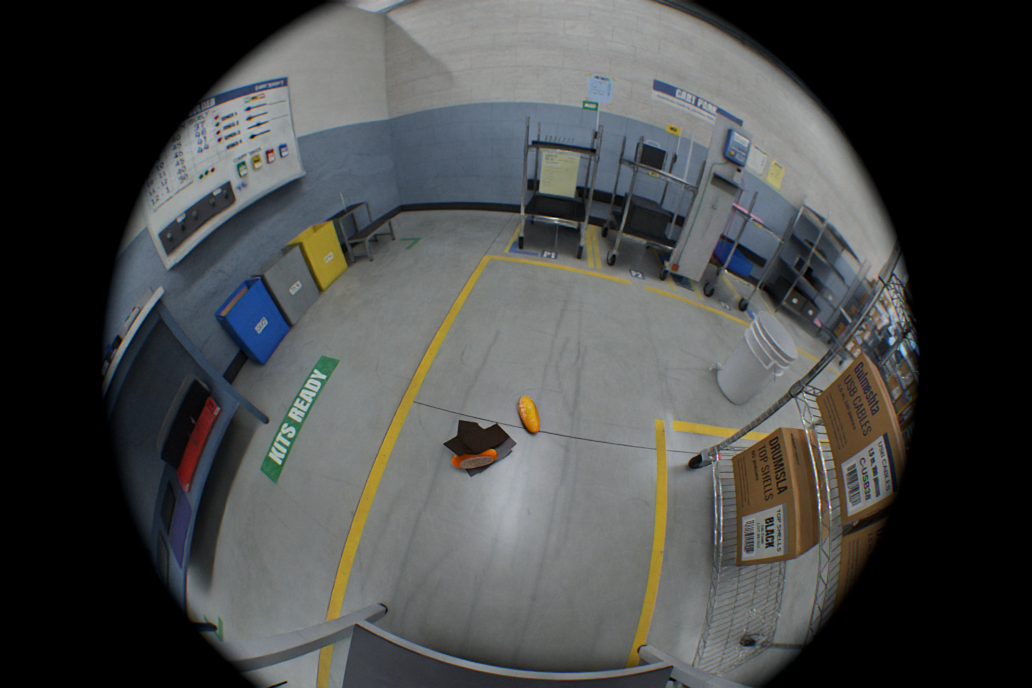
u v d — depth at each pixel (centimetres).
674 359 114.2
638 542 63.9
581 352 114.5
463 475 79.7
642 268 171.2
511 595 54.8
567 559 62.4
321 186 125.2
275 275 98.6
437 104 139.0
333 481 72.8
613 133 140.0
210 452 45.9
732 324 138.9
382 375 103.5
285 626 27.6
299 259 113.5
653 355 115.2
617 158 158.8
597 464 82.7
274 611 30.1
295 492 66.6
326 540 58.2
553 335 120.5
